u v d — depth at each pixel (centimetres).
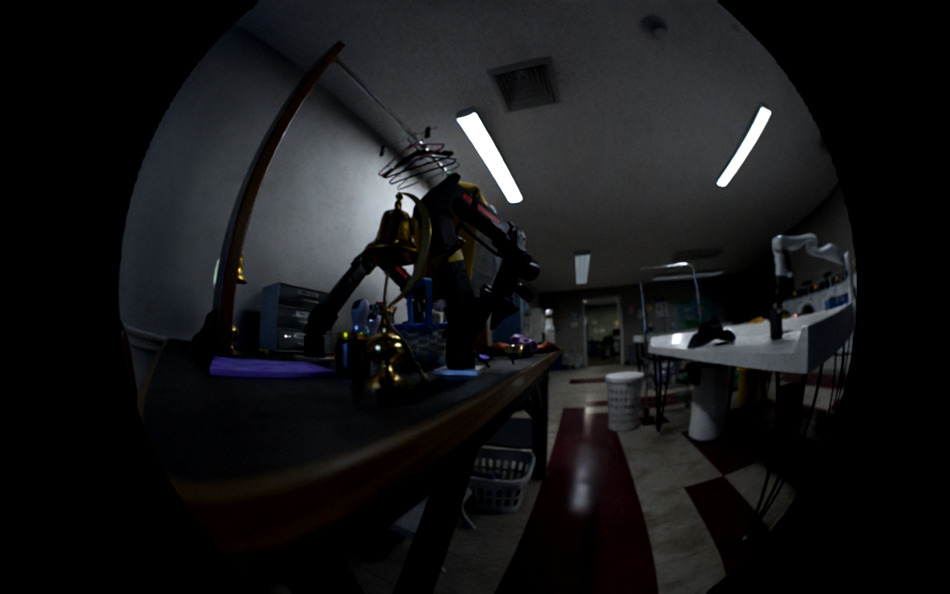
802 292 173.1
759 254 360.0
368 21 61.9
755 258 390.8
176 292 37.7
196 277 47.3
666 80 89.8
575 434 210.6
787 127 54.5
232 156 56.0
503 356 103.2
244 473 5.3
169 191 27.9
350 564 46.4
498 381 40.2
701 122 112.1
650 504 80.9
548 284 687.1
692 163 161.9
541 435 142.1
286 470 7.2
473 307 52.9
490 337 343.7
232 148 54.7
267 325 68.8
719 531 34.1
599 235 351.1
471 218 60.4
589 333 1164.2
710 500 59.6
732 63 46.4
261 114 63.8
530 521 90.9
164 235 29.9
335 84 97.8
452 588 45.0
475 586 46.8
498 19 72.3
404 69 100.5
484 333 165.8
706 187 191.1
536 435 143.2
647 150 162.2
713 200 211.3
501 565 59.6
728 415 147.6
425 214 38.2
